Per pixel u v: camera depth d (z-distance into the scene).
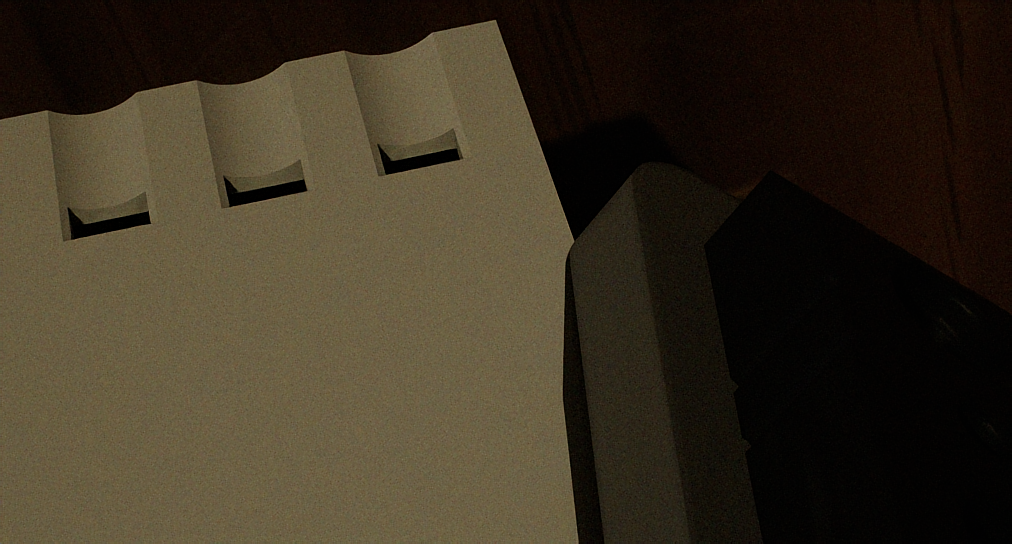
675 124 0.170
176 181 0.131
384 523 0.112
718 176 0.174
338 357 0.120
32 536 0.113
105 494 0.115
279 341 0.121
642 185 0.122
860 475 0.100
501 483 0.113
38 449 0.117
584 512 0.109
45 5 0.153
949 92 0.173
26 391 0.120
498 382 0.118
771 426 0.108
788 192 0.116
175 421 0.118
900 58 0.170
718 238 0.120
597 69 0.166
